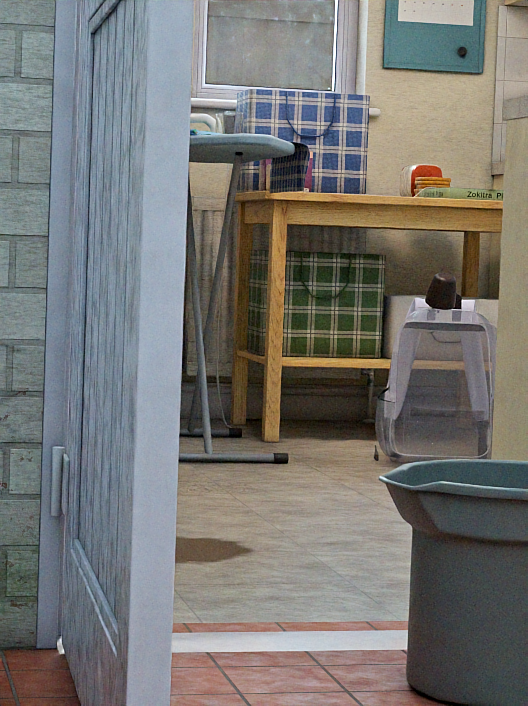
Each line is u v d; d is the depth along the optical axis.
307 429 5.843
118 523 1.969
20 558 2.601
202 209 5.949
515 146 3.532
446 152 6.219
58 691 2.383
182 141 1.734
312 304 5.607
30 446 2.593
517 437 3.484
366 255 5.634
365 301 5.643
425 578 2.411
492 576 2.341
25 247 2.572
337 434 5.724
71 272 2.640
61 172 2.577
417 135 6.192
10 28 2.546
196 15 6.119
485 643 2.348
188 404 6.066
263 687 2.445
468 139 6.233
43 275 2.580
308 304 5.604
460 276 6.261
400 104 6.172
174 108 1.730
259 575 3.262
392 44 6.138
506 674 2.343
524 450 3.445
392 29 6.135
